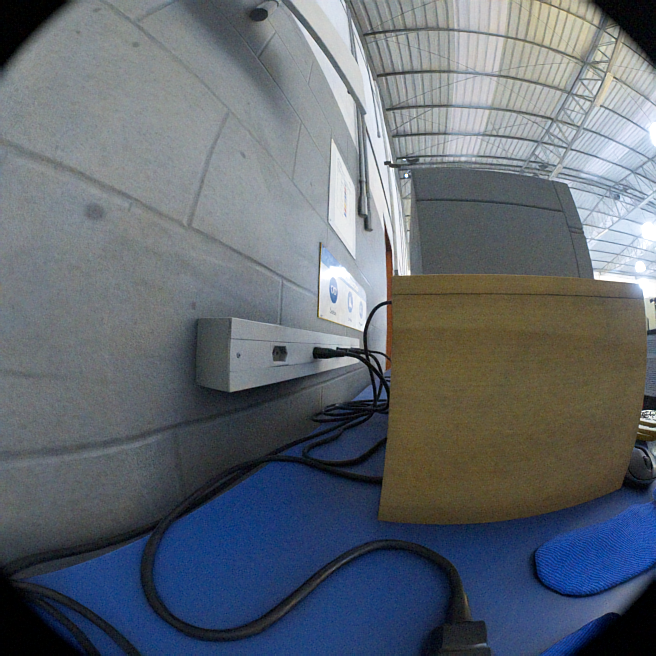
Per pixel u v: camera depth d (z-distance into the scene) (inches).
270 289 14.16
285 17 10.90
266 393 13.57
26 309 2.62
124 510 4.36
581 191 238.51
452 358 5.93
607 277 422.66
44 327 3.19
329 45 8.43
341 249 28.40
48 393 3.11
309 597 2.86
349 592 3.04
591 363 4.25
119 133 4.21
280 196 14.82
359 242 38.40
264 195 13.07
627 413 3.24
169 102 5.55
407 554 4.21
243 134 10.42
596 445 3.68
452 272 8.14
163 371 7.23
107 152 4.09
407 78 152.98
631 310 3.58
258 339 9.83
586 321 4.45
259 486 7.83
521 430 4.94
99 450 4.31
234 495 6.91
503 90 129.07
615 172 141.66
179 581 2.46
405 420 6.17
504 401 5.26
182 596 2.04
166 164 6.52
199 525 4.82
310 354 14.88
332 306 24.66
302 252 18.28
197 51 5.38
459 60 110.47
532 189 7.21
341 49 10.38
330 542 4.95
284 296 15.76
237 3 5.24
